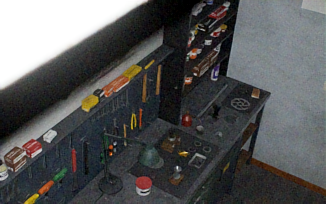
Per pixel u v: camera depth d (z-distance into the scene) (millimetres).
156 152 2824
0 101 259
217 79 4299
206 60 3894
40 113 276
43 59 2107
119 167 3327
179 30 3290
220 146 3581
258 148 4576
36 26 245
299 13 3737
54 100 283
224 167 3819
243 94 4137
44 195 2755
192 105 3961
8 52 234
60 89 286
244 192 4385
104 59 317
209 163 3422
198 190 3337
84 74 302
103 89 2847
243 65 4224
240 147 4052
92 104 2736
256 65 4157
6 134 257
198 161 3423
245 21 4011
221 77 4330
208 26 3607
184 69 3434
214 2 3619
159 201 3108
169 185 3222
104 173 3270
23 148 2406
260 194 4381
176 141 3509
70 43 2285
